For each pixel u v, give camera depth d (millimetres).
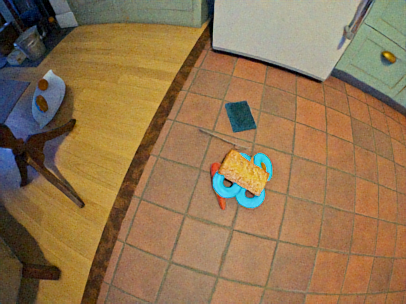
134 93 766
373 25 447
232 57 863
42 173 475
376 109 770
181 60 850
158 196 593
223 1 590
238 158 541
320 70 720
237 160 537
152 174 623
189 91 767
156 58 860
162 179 616
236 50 800
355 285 447
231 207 581
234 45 777
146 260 511
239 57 864
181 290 477
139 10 932
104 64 858
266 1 536
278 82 800
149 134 680
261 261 512
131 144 667
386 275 440
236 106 714
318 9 479
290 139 680
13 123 724
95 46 939
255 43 731
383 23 412
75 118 719
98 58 884
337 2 417
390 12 358
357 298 423
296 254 515
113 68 840
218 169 591
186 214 572
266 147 665
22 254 472
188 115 717
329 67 683
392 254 473
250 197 594
